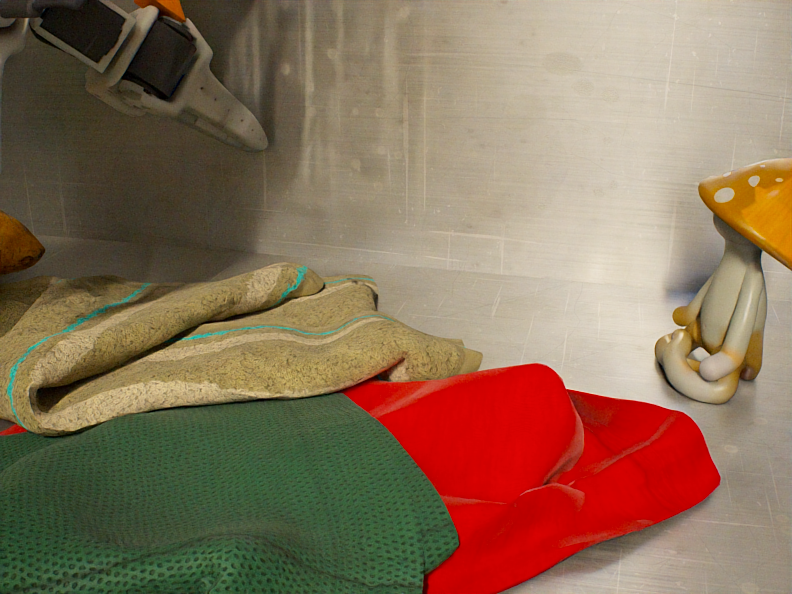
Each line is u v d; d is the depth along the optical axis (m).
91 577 0.208
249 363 0.340
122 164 0.536
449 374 0.349
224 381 0.327
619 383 0.376
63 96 0.528
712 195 0.344
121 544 0.217
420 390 0.323
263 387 0.330
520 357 0.400
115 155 0.535
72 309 0.389
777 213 0.331
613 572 0.259
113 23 0.390
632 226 0.473
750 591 0.249
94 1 0.383
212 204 0.531
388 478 0.264
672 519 0.284
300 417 0.310
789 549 0.267
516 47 0.452
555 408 0.281
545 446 0.276
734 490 0.299
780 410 0.352
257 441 0.294
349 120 0.490
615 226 0.475
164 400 0.323
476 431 0.284
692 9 0.423
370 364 0.336
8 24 0.252
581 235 0.482
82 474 0.256
